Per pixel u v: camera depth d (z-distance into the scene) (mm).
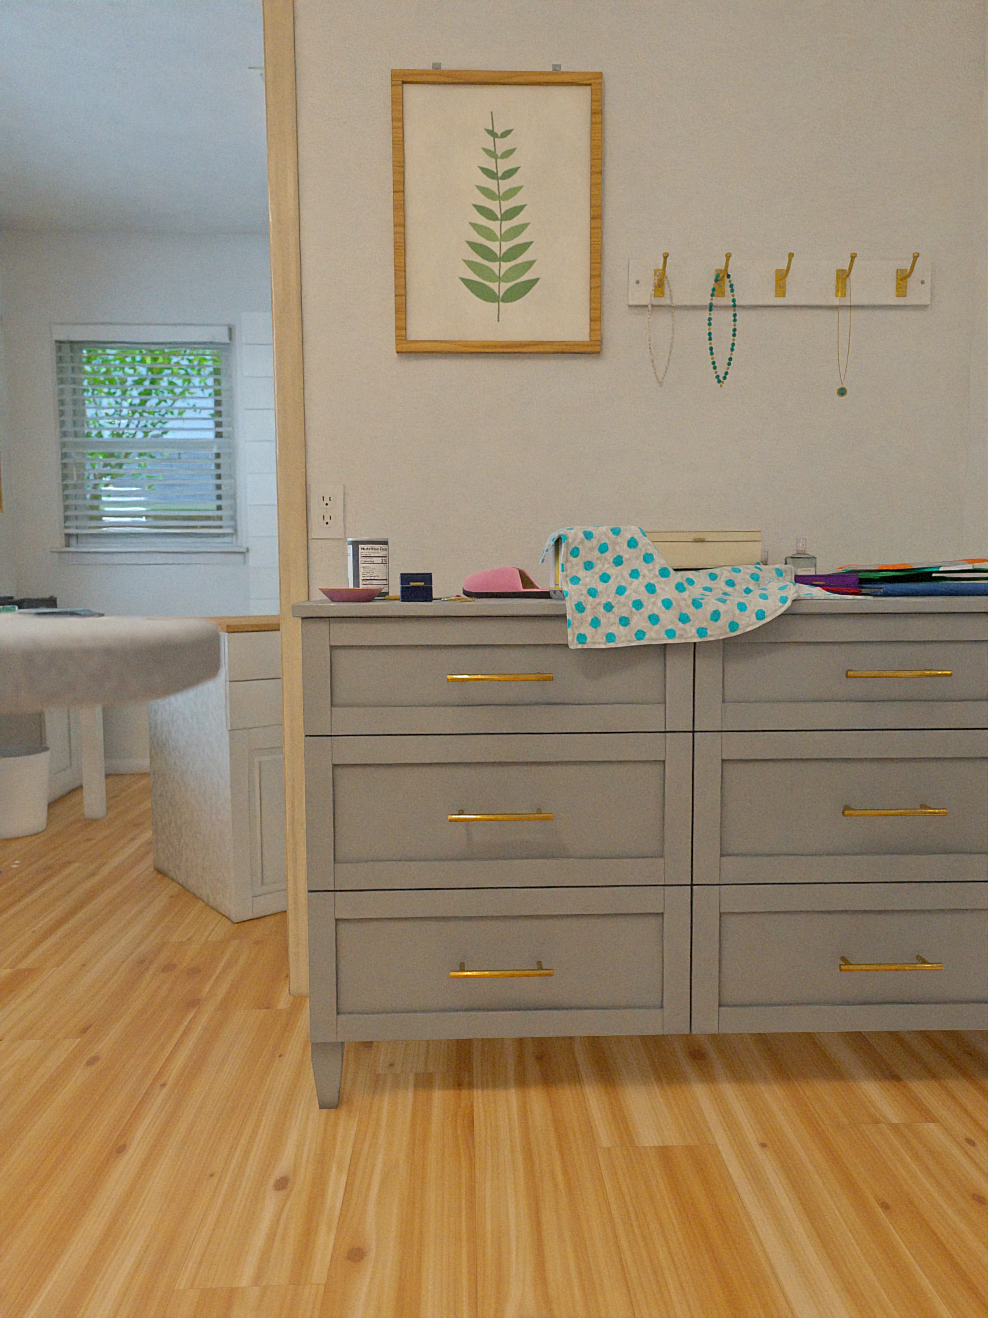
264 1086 1686
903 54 1935
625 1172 1438
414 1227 1320
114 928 2457
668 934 1578
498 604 1509
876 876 1582
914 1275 1231
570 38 1909
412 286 1926
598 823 1566
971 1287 1211
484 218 1920
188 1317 1166
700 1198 1378
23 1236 1313
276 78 1888
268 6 1876
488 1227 1319
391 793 1549
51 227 4174
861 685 1562
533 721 1540
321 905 1553
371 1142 1517
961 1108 1611
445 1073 1725
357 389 1952
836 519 2010
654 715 1546
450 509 1980
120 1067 1758
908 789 1579
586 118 1911
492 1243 1288
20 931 2444
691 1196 1383
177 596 4364
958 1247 1282
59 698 356
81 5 2583
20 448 4284
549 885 1564
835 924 1595
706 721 1550
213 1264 1254
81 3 2574
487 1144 1510
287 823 2016
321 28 1892
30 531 4316
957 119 1949
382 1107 1616
